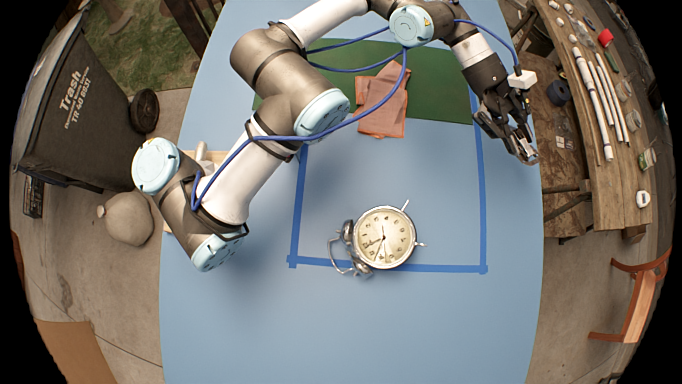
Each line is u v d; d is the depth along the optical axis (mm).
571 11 771
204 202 370
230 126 645
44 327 622
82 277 1293
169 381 514
